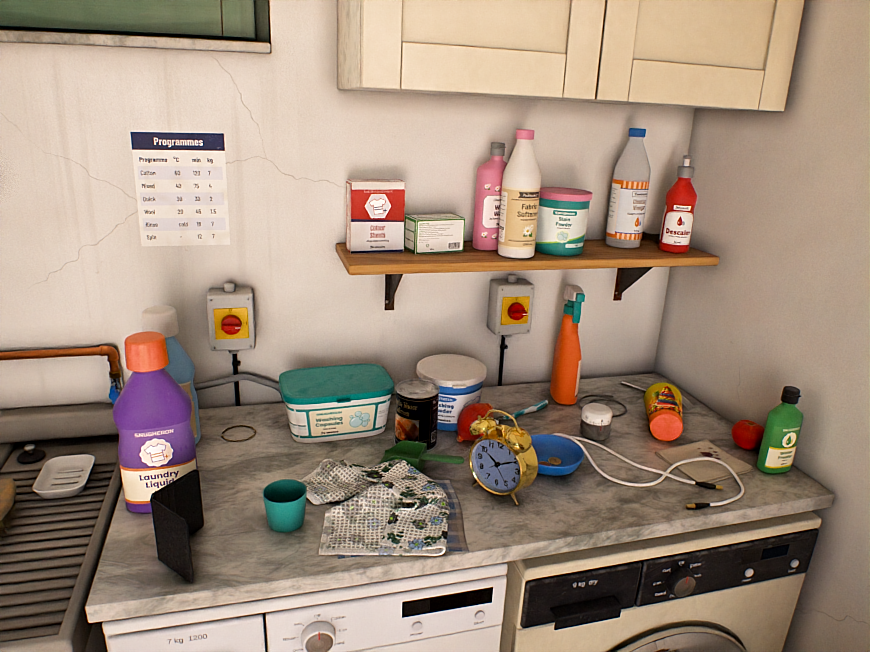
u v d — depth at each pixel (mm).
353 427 1277
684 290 1571
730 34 1146
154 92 1189
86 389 1333
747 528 1139
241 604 919
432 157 1370
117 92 1172
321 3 1215
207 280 1328
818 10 1149
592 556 1053
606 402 1498
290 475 1152
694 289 1535
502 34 1040
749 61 1174
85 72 1147
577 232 1334
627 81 1116
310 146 1296
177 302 1326
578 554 1056
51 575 954
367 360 1483
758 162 1315
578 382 1465
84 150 1188
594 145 1460
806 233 1207
